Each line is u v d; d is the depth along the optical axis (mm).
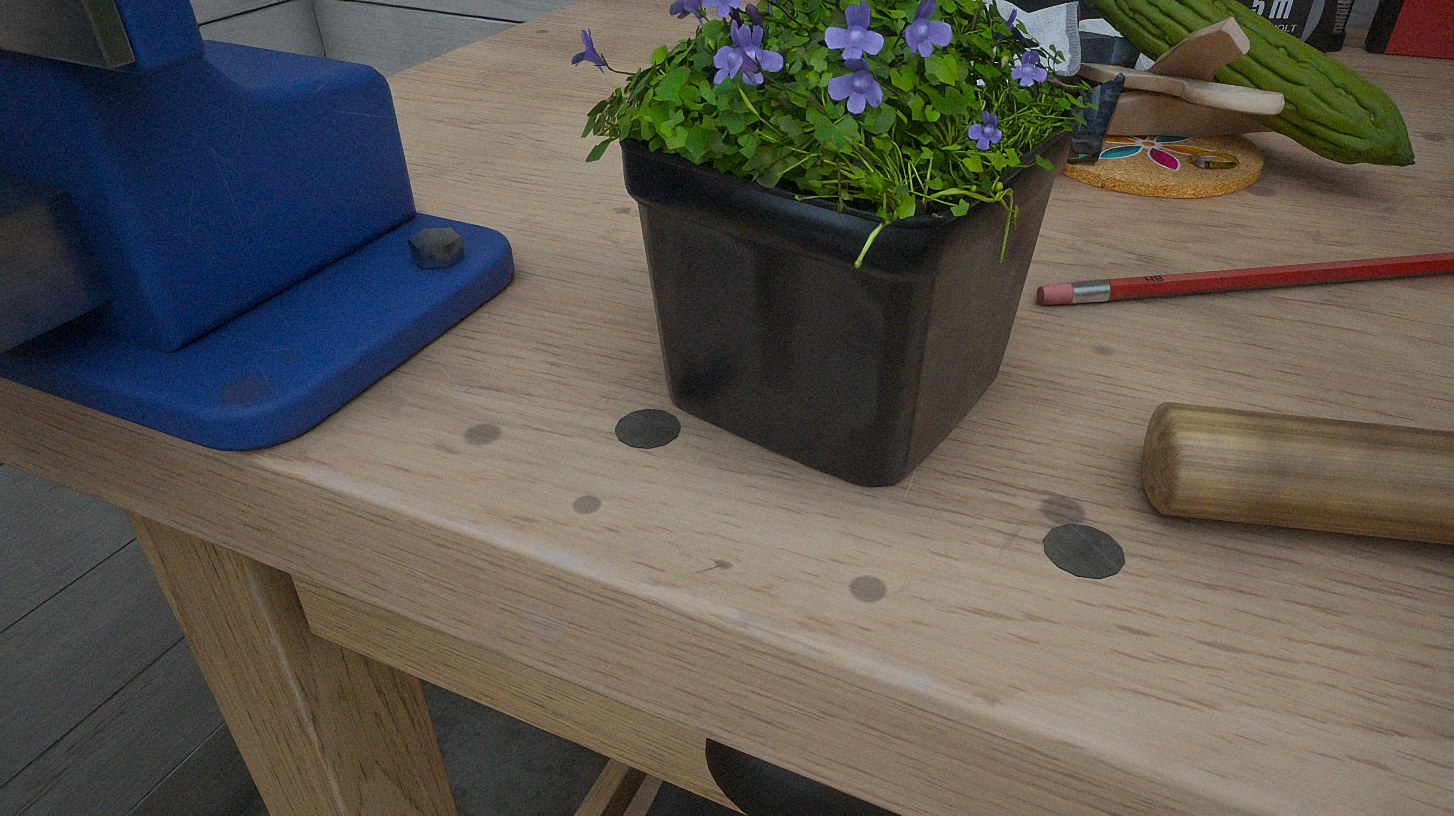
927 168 214
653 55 227
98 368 276
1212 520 243
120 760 988
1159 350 309
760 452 266
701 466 261
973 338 253
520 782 1193
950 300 227
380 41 964
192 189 273
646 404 285
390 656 419
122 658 960
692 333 260
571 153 453
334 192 319
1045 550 234
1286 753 189
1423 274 346
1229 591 223
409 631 400
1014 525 242
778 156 202
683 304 256
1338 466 225
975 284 237
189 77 264
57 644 894
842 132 195
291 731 481
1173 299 336
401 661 417
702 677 234
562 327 322
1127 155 430
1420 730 193
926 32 206
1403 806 180
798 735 230
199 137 271
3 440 330
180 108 264
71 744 933
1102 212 395
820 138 194
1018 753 201
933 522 243
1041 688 201
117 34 213
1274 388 291
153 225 265
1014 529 240
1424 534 226
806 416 250
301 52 979
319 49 998
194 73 265
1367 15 621
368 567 273
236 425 260
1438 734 192
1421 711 197
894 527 241
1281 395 288
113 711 966
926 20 206
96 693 943
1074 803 201
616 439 271
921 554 233
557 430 275
